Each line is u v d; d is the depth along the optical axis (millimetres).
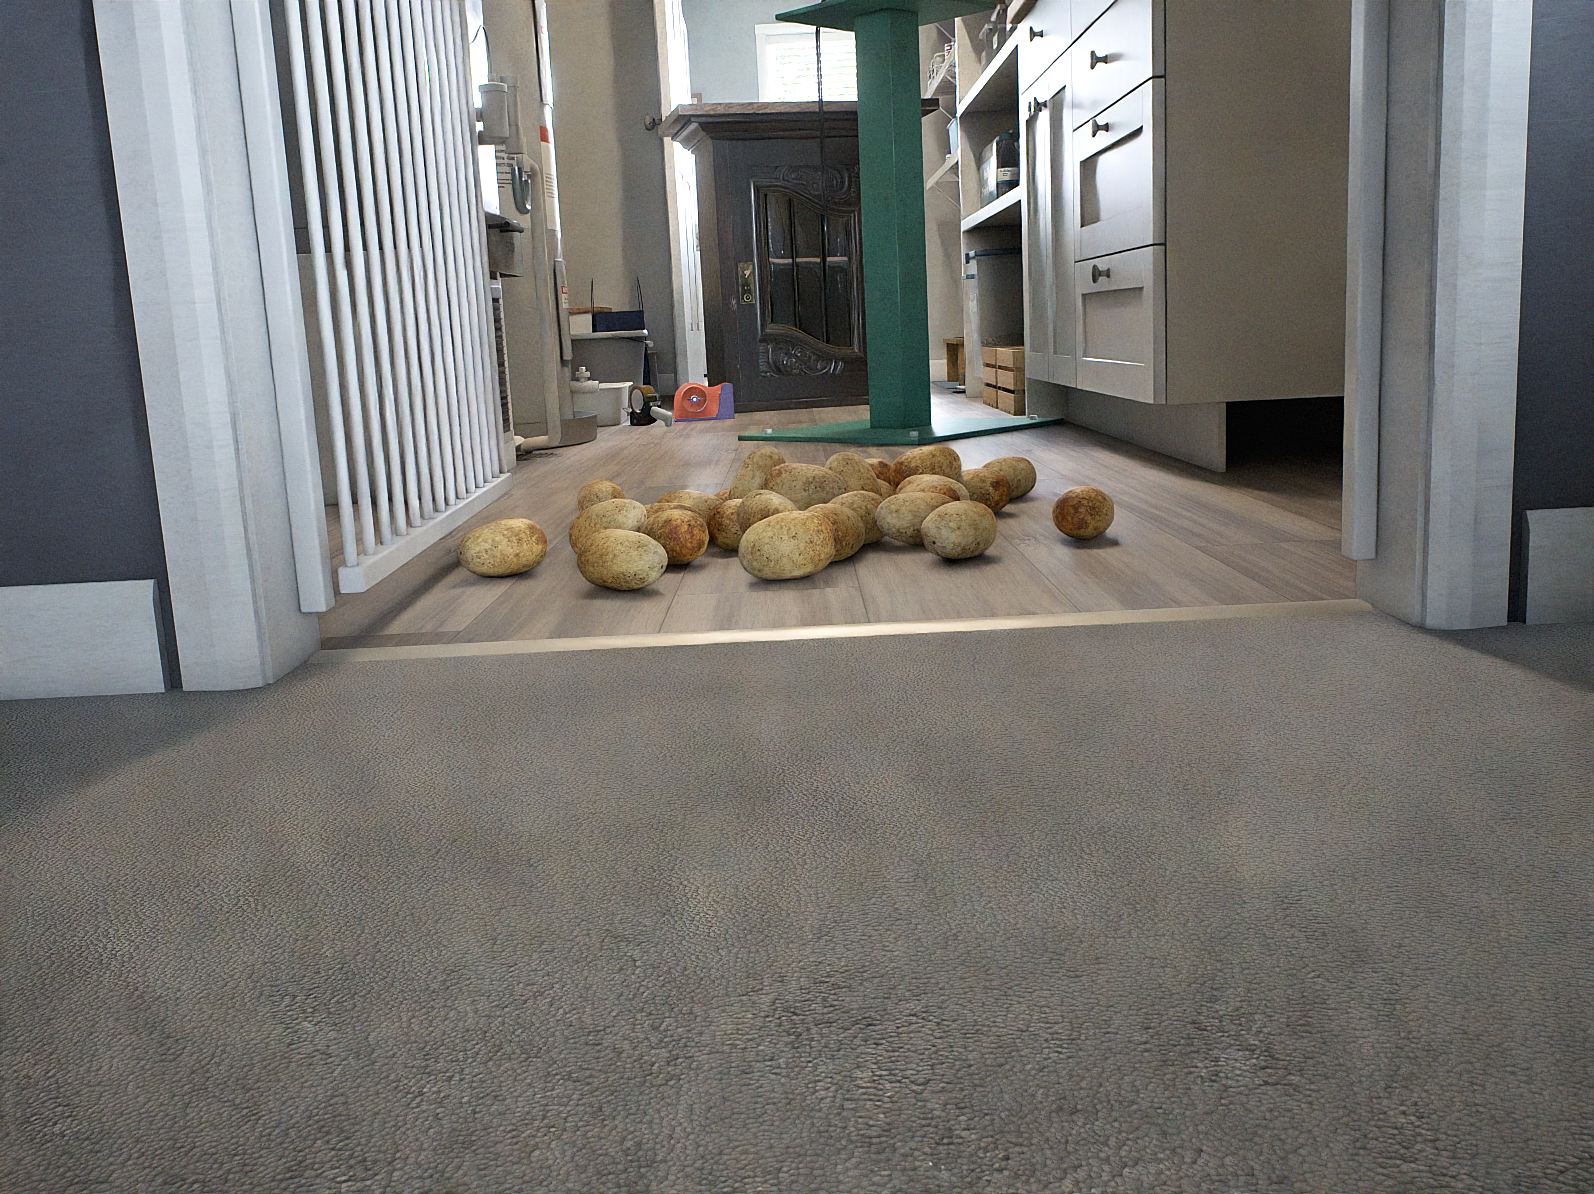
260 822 786
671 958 588
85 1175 453
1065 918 607
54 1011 569
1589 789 730
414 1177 443
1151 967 558
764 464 1725
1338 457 2315
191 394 1059
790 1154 445
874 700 973
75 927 653
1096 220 2544
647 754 876
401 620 1346
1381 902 607
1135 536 1618
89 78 1035
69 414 1079
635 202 5841
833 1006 540
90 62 1033
